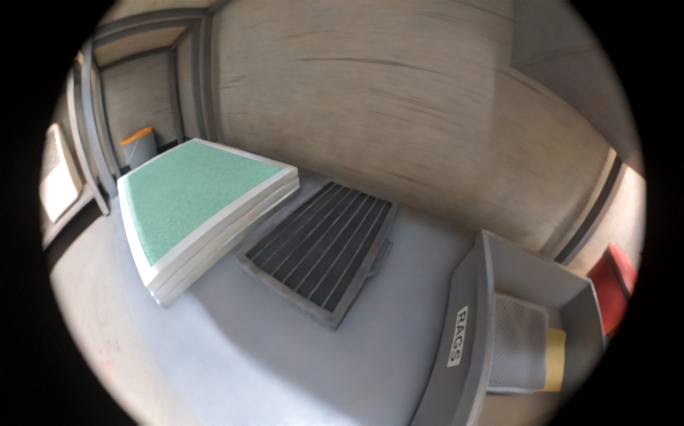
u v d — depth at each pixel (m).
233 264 0.274
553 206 0.275
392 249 0.344
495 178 0.351
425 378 0.152
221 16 0.402
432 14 0.224
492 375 0.102
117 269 0.274
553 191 0.263
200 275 0.238
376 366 0.173
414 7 0.230
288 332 0.203
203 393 0.094
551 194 0.269
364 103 0.423
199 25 0.410
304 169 0.567
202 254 0.239
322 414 0.114
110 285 0.217
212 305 0.206
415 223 0.412
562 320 0.142
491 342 0.099
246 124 0.659
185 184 0.339
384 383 0.152
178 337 0.144
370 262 0.274
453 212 0.454
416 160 0.438
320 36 0.360
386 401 0.130
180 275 0.200
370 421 0.107
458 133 0.352
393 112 0.403
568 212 0.245
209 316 0.191
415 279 0.291
